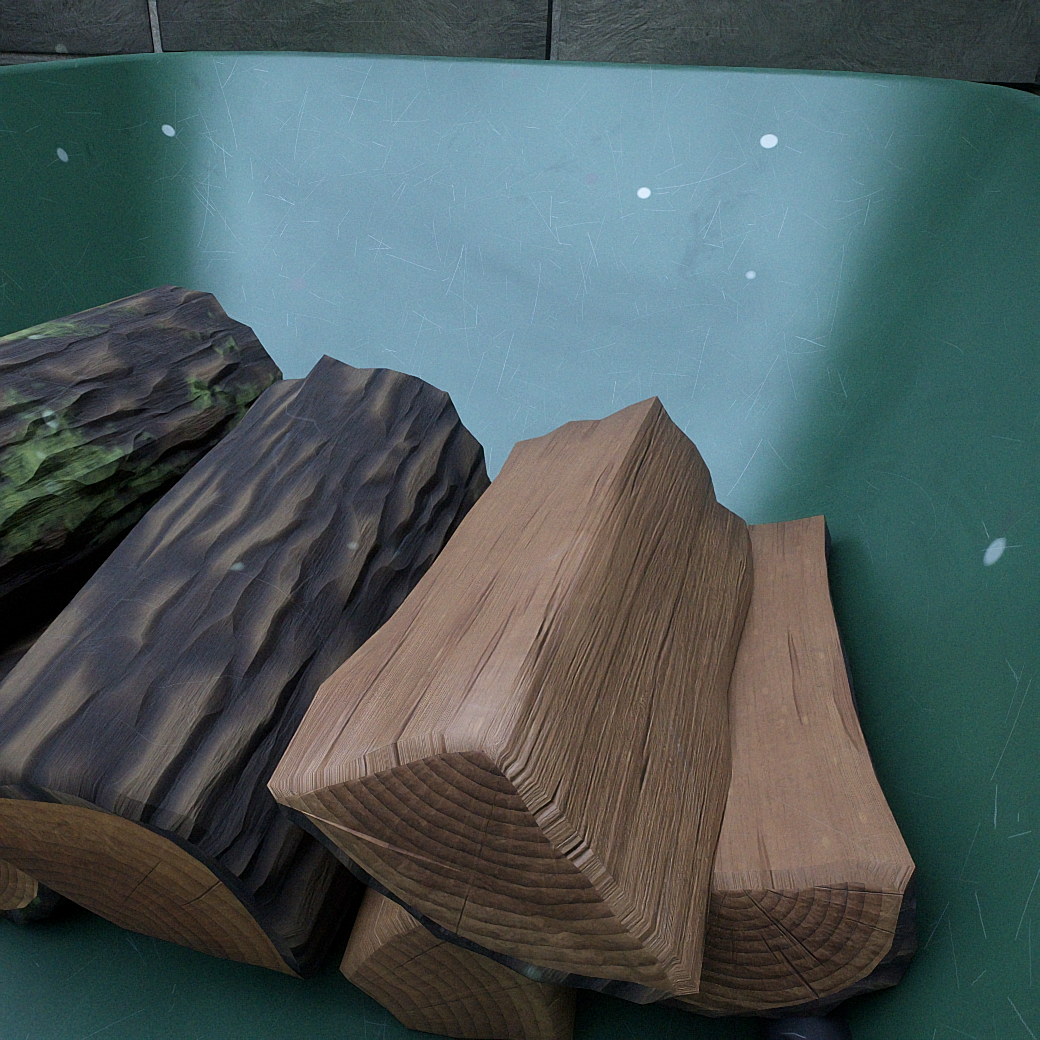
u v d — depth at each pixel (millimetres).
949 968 252
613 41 845
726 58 833
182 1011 309
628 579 314
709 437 602
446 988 287
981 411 391
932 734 312
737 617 377
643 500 356
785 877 261
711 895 267
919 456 428
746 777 302
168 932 286
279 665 297
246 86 732
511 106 712
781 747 311
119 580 330
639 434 389
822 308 606
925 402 452
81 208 597
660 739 279
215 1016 308
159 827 252
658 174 676
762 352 613
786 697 336
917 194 597
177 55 718
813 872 259
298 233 695
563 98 708
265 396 449
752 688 348
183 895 269
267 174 709
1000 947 238
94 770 251
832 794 282
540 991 281
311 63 747
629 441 381
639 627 305
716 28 824
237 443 400
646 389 621
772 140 673
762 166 667
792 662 355
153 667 282
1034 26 777
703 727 304
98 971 321
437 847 232
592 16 840
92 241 599
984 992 236
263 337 665
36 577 335
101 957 326
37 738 260
